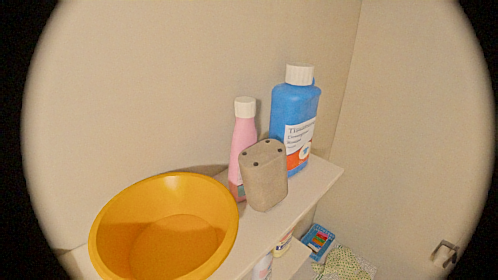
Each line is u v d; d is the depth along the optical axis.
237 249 0.359
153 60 0.332
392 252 1.106
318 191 0.500
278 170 0.362
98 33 0.260
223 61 0.437
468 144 0.724
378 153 1.015
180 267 0.318
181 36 0.352
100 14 0.252
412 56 0.787
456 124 0.741
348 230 1.287
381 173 1.033
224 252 0.268
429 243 0.938
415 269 1.024
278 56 0.564
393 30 0.804
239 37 0.445
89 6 0.238
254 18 0.456
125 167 0.357
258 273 0.611
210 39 0.396
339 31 0.779
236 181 0.424
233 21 0.419
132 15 0.284
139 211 0.370
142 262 0.318
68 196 0.295
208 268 0.246
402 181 0.967
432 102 0.785
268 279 0.678
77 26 0.237
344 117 1.085
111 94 0.302
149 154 0.385
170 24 0.330
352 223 1.250
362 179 1.119
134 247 0.340
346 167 1.167
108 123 0.312
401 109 0.881
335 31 0.755
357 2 0.815
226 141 0.529
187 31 0.357
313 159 0.621
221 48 0.422
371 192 1.102
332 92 0.925
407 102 0.855
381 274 1.199
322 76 0.799
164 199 0.402
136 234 0.359
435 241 0.913
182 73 0.379
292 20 0.554
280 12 0.509
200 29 0.373
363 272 1.159
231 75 0.466
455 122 0.742
